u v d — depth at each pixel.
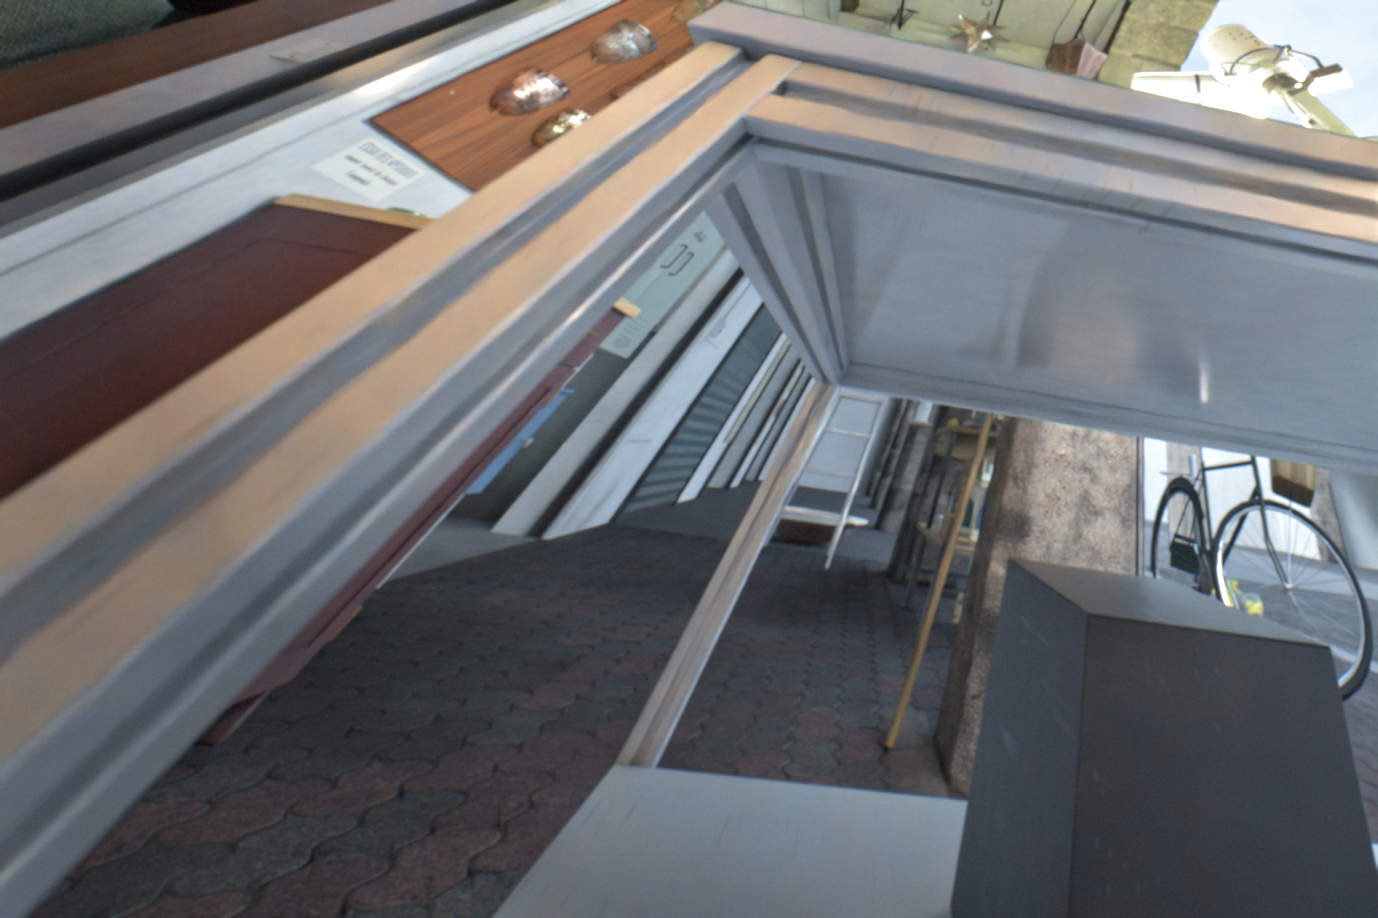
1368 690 2.171
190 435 0.096
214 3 2.245
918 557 2.465
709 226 2.457
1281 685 0.417
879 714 1.330
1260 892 0.336
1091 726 0.378
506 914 0.392
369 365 0.116
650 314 2.247
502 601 1.684
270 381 0.104
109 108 0.912
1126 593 0.538
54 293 0.793
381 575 1.048
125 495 0.089
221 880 0.651
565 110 1.552
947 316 0.584
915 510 3.106
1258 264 0.351
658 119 0.188
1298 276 0.359
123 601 0.080
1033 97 0.231
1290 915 0.332
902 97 0.222
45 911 0.586
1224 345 0.535
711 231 2.500
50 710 0.072
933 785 1.068
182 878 0.646
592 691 1.224
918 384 0.978
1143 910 0.322
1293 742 0.393
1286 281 0.370
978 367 0.842
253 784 0.806
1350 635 3.273
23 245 0.748
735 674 1.426
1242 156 0.241
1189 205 0.206
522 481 2.875
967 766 1.084
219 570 0.085
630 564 2.339
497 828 0.796
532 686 1.208
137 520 0.091
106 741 0.082
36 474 0.666
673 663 0.646
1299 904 0.336
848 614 2.106
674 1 1.838
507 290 0.127
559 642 1.454
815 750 1.127
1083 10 3.337
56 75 1.043
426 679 1.167
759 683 1.395
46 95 1.007
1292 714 0.405
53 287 0.789
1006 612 0.595
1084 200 0.212
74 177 0.784
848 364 0.973
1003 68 0.244
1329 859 0.353
